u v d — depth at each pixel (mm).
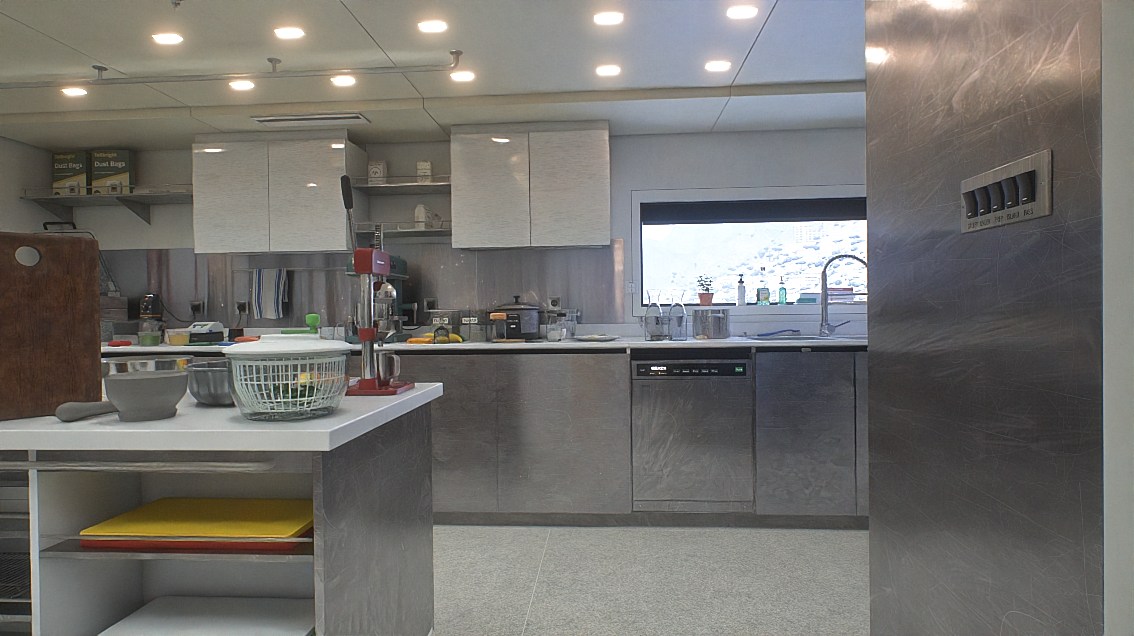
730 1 2196
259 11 2225
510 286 3713
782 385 2955
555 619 2128
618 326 3660
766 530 2968
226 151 3479
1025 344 915
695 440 3007
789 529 2978
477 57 2646
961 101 1071
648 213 3699
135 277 3878
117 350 3182
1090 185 789
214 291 3843
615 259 3668
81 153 3749
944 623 1146
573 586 2384
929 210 1182
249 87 2957
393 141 3726
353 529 1328
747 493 2992
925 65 1190
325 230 3444
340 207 3436
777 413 2958
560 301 3677
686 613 2159
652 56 2658
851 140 3570
